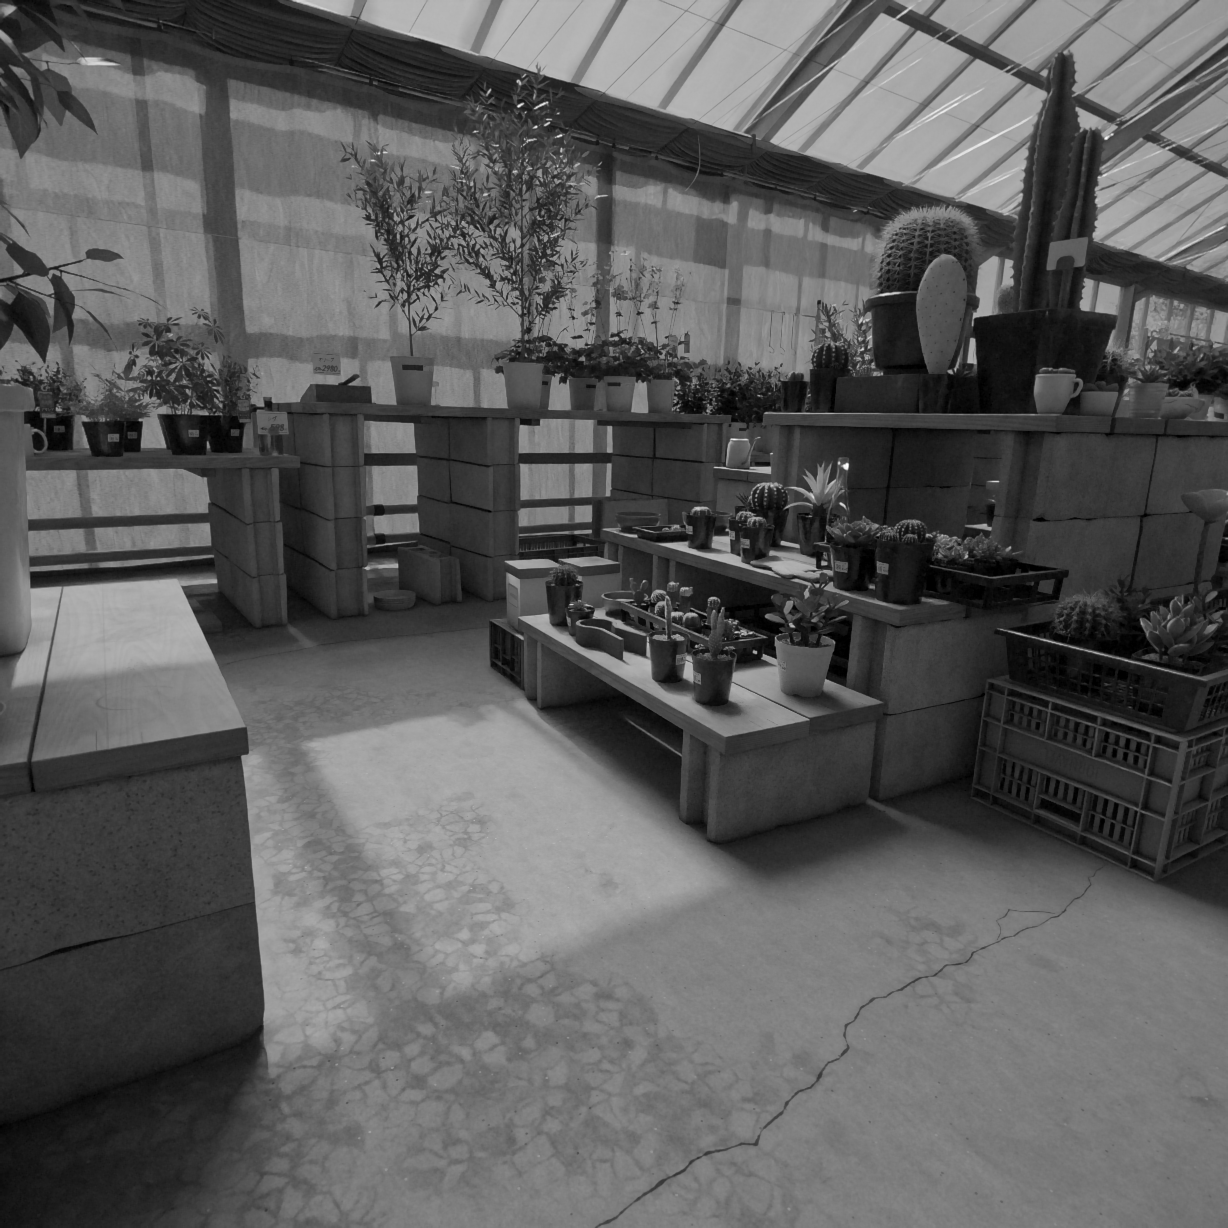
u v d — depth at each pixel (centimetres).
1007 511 182.4
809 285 548.3
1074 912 130.9
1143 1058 100.7
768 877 138.8
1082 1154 87.1
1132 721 142.5
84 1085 90.3
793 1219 79.2
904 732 166.9
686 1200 80.8
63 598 148.9
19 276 113.8
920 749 170.6
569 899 131.0
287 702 216.7
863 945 121.3
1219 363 295.6
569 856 143.9
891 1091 94.7
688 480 401.2
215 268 346.1
